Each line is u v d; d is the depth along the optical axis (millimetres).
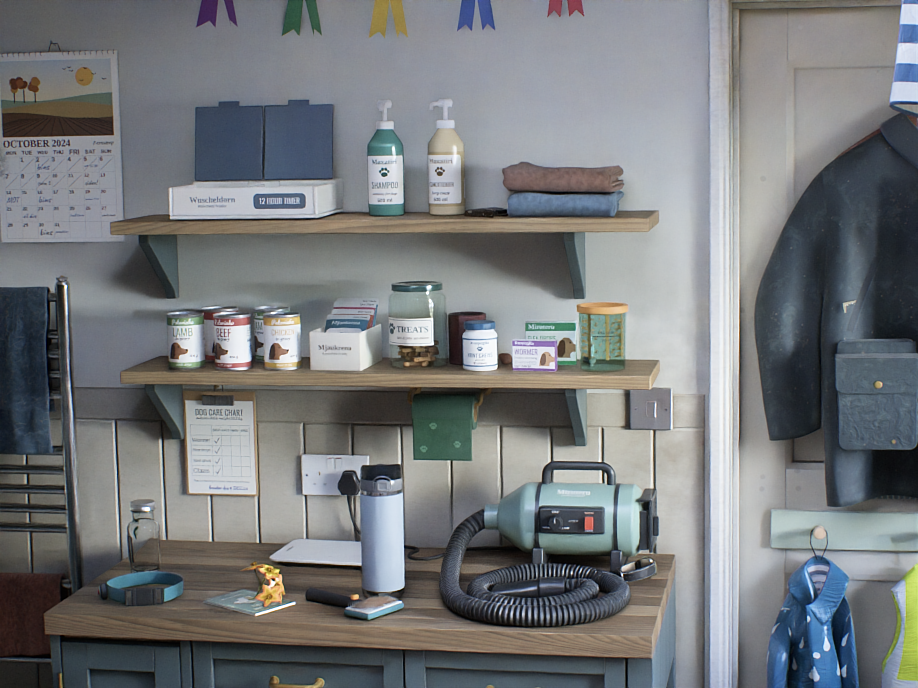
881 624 3699
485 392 3645
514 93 3585
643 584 3417
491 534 3713
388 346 3702
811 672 3655
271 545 3780
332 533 3778
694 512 3627
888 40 3533
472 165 3620
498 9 3569
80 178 3773
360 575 3523
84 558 3892
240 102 3693
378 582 3320
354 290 3700
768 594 3722
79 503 3783
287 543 3800
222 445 3790
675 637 3662
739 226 3635
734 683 3725
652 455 3631
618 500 3497
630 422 3620
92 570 3892
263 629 3213
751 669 3750
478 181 3622
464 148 3619
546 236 3611
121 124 3748
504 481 3693
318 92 3660
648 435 3625
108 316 3809
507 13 3567
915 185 3482
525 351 3473
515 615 3139
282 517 3794
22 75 3768
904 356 3444
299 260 3714
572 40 3550
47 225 3801
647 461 3632
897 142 3484
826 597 3610
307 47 3652
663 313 3587
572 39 3550
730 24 3488
